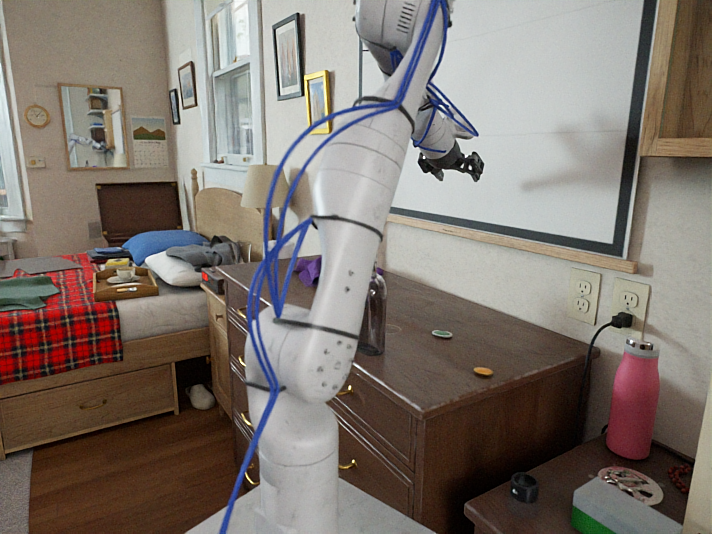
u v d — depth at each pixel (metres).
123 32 3.948
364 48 1.621
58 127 3.843
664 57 0.774
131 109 4.088
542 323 1.160
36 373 1.987
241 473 0.440
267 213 0.429
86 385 2.120
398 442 0.870
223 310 2.033
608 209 0.973
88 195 4.046
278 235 0.452
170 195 4.056
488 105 1.202
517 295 1.214
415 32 0.551
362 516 0.689
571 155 1.027
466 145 1.280
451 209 1.356
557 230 1.077
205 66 3.178
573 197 1.035
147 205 3.959
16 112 3.691
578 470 0.843
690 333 0.885
